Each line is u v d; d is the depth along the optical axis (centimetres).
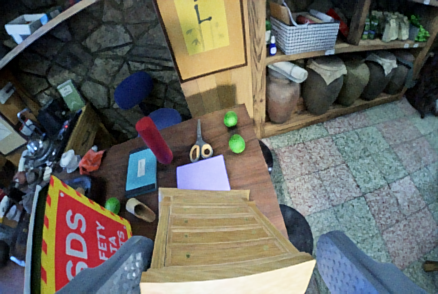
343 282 5.4
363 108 159.9
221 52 91.1
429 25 95.4
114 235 39.9
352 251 5.6
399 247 85.5
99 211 38.6
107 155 71.3
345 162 132.0
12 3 51.1
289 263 7.8
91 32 85.9
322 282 87.7
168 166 62.7
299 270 7.8
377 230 96.6
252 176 55.6
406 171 114.6
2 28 56.5
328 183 124.8
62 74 94.8
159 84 126.7
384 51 122.8
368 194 112.7
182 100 144.3
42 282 15.4
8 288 37.0
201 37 82.2
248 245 9.7
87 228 31.2
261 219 12.9
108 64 103.0
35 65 81.7
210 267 7.3
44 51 79.1
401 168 117.2
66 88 100.2
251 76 108.5
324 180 126.8
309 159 139.7
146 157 65.2
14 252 42.1
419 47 114.0
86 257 26.7
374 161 126.8
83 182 58.5
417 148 123.6
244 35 84.9
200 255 8.4
